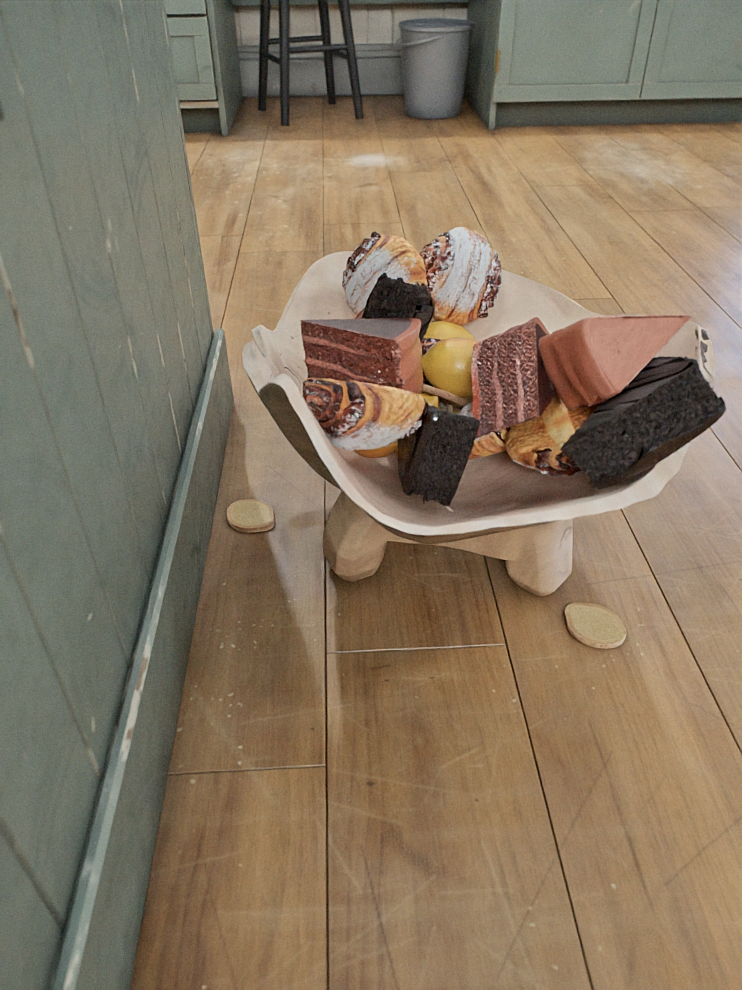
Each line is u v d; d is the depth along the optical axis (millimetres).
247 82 2865
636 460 587
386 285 722
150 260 704
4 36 404
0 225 390
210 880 573
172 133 824
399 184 1987
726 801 621
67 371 479
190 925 548
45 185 457
